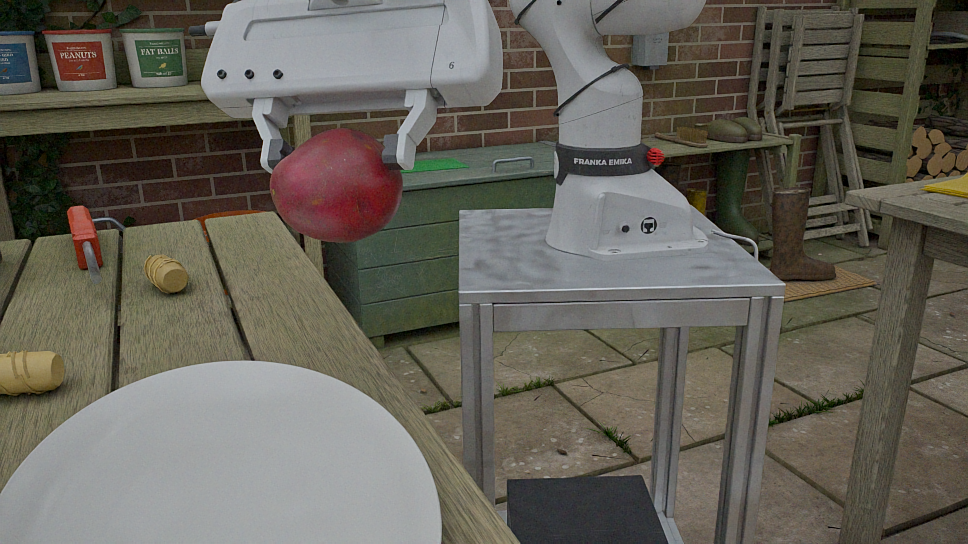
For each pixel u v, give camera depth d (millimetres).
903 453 1863
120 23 2311
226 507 383
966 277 3059
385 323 2452
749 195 3599
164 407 466
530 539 1199
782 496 1706
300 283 719
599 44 1003
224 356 567
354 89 474
